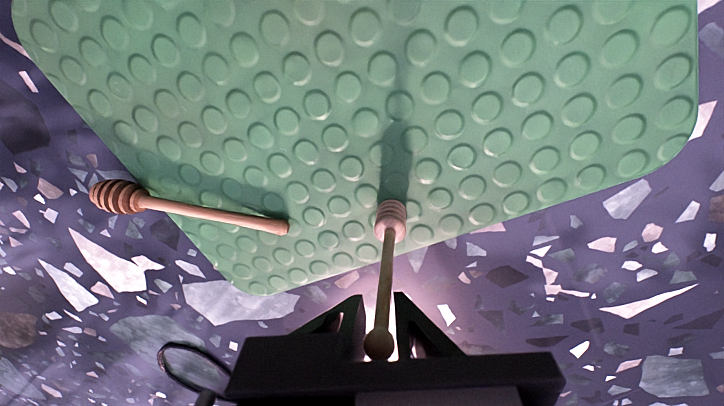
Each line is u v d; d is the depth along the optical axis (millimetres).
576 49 142
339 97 167
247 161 194
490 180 181
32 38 170
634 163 165
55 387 419
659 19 132
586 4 133
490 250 211
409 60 153
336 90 165
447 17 142
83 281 286
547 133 163
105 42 166
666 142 158
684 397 267
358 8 145
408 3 141
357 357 103
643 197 179
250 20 153
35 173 225
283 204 207
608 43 139
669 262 199
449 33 145
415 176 185
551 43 142
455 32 145
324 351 81
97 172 218
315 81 164
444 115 165
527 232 200
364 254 221
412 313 118
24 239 266
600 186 174
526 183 179
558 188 178
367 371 75
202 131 187
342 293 250
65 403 444
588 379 269
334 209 204
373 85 162
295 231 218
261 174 197
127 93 180
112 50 168
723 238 186
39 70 183
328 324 109
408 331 118
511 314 240
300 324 278
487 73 152
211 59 164
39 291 304
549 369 70
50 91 190
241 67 165
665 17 132
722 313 215
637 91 148
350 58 156
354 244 218
